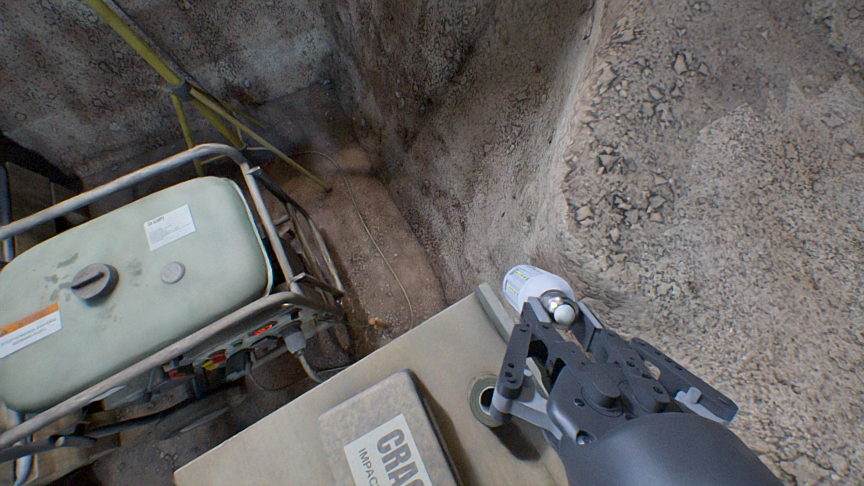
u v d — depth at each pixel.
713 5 0.386
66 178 1.477
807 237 0.344
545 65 0.712
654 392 0.154
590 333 0.221
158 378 0.823
